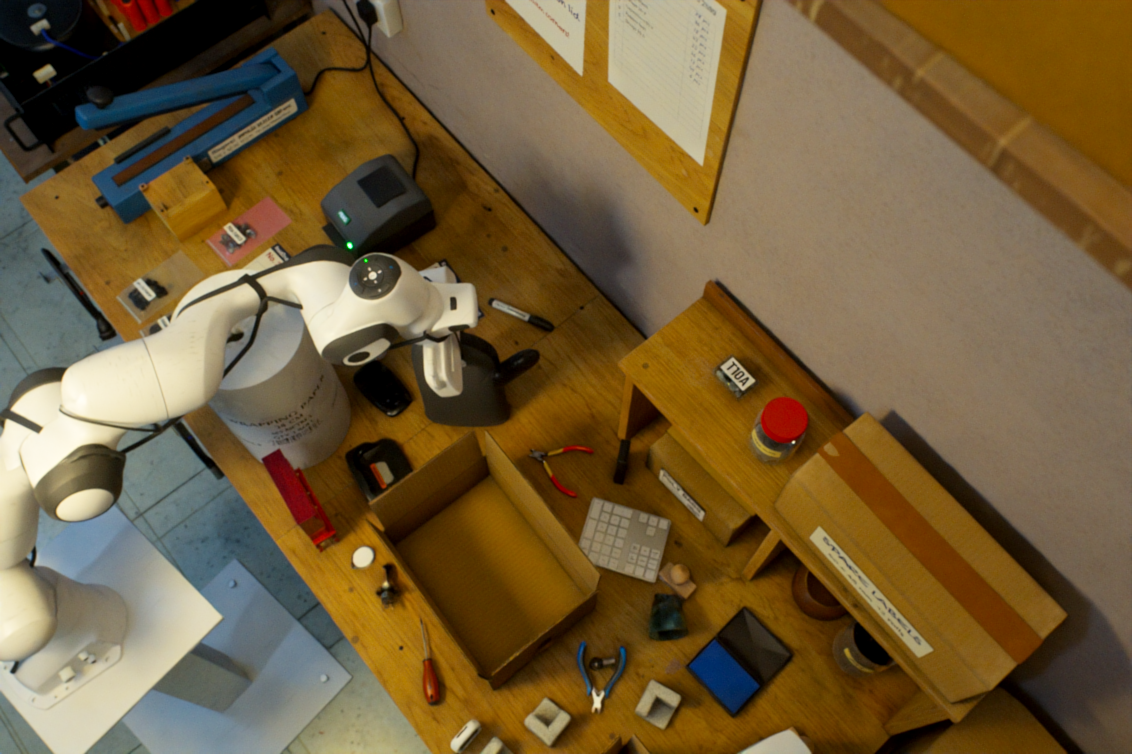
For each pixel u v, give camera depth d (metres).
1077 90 0.466
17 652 1.470
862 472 1.386
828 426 1.568
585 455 1.924
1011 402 1.218
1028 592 1.324
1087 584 1.328
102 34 2.392
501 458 1.717
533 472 1.910
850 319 1.389
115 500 1.347
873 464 1.392
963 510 1.366
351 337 1.413
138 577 1.868
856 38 0.528
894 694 1.757
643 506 1.885
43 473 1.300
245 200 2.141
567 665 1.773
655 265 1.791
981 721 1.621
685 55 1.296
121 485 1.348
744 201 1.420
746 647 1.783
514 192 2.140
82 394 1.281
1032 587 1.326
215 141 2.109
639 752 1.558
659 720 1.723
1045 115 0.489
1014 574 1.333
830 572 1.479
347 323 1.405
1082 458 1.177
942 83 0.505
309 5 2.449
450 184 2.161
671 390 1.590
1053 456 1.218
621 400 1.969
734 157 1.372
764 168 1.330
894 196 1.156
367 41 2.307
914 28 0.516
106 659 1.807
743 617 1.804
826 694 1.757
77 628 1.704
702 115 1.349
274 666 2.594
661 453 1.816
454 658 1.776
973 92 0.503
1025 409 1.205
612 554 1.837
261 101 2.148
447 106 2.147
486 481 1.898
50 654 1.715
